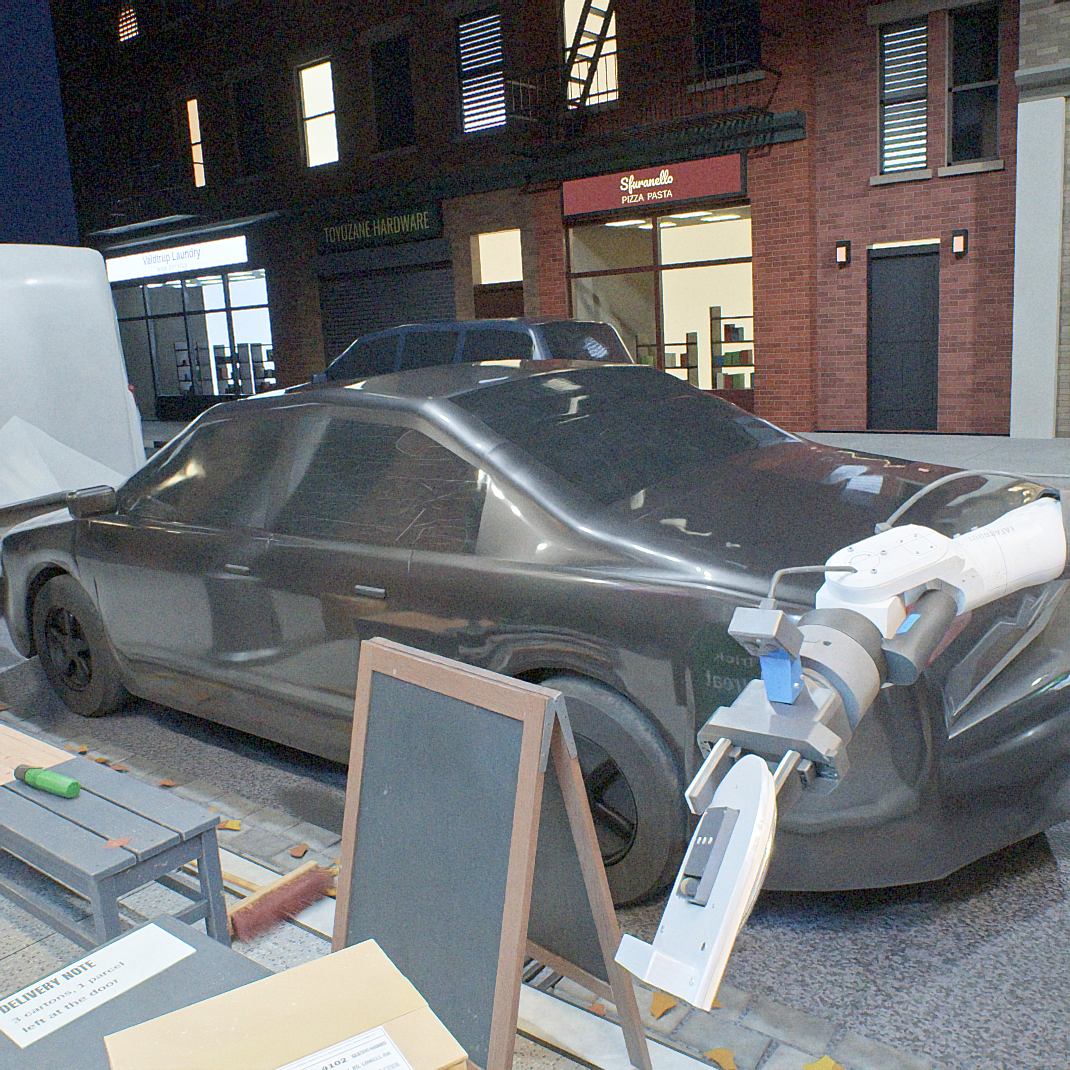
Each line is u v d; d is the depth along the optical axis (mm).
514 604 2783
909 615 876
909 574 866
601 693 2724
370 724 2108
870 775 2299
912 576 868
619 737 2671
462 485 2990
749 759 736
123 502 4089
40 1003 1114
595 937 1999
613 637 2580
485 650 2891
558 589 2697
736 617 791
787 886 2455
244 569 3523
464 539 2942
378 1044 836
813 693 802
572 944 2075
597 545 2688
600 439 3243
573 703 2744
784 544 2591
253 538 3518
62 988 1139
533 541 2799
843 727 797
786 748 771
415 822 1986
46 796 2658
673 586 2493
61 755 2925
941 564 872
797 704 798
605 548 2670
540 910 2113
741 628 782
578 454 3098
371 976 927
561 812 1904
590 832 1862
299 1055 827
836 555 904
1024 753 2446
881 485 3147
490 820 1833
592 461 3077
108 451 6976
